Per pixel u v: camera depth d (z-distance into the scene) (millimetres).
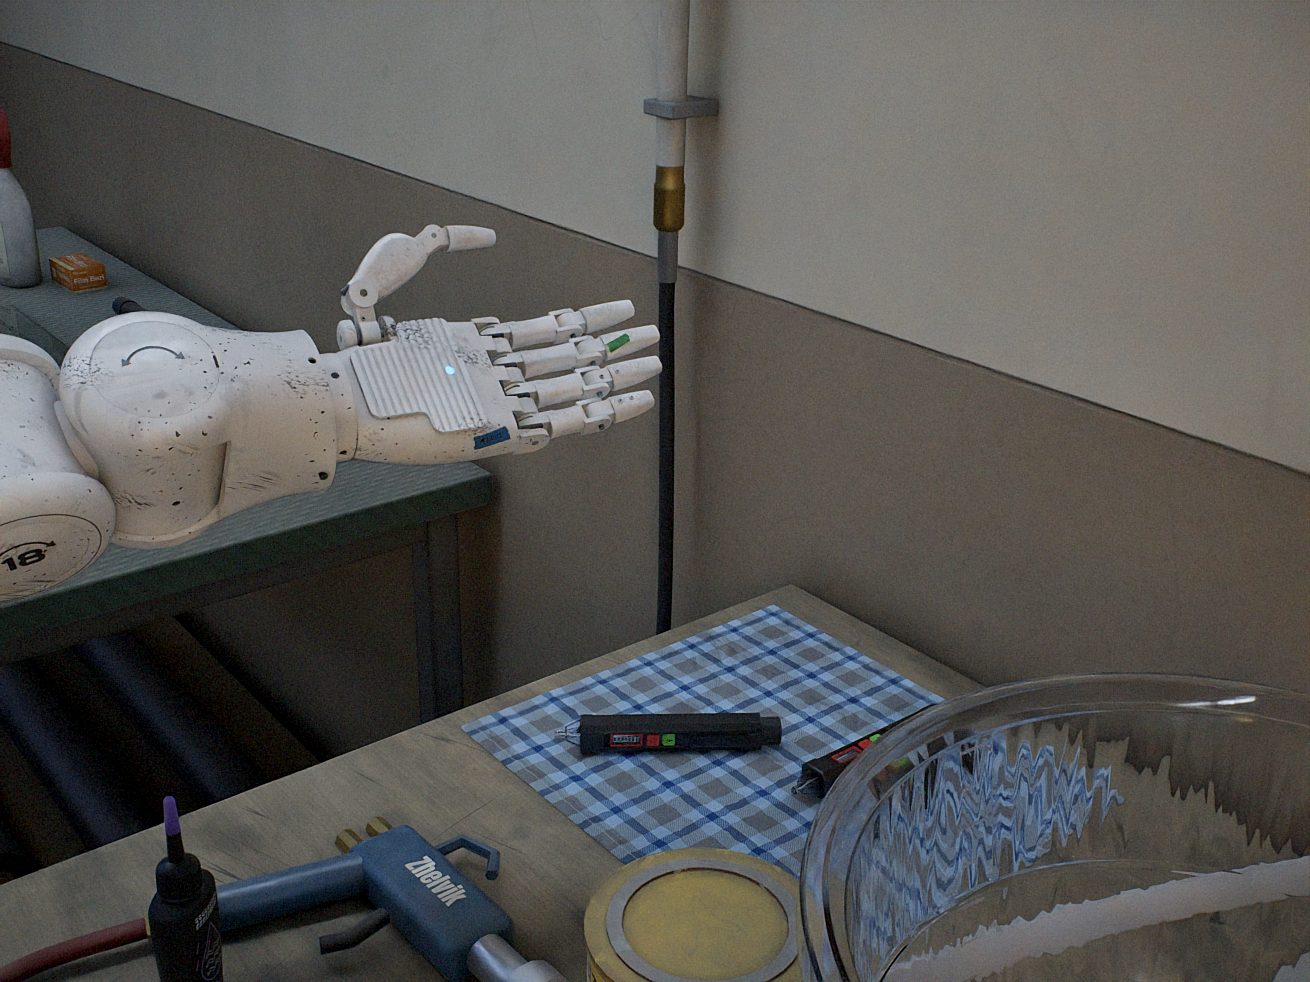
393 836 851
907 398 1091
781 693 1064
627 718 984
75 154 2487
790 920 645
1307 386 841
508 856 881
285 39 1761
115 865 864
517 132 1416
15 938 803
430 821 912
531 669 1649
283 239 1902
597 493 1456
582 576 1516
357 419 686
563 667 1591
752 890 665
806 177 1120
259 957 794
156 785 2074
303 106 1765
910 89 1019
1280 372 852
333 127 1717
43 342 1981
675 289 1280
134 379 617
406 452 698
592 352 764
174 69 2055
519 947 807
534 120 1389
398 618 1899
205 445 623
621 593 1465
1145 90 877
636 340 773
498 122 1438
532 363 751
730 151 1181
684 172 1233
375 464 1608
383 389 697
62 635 1358
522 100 1397
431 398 704
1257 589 897
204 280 2156
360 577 1964
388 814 917
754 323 1208
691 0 1175
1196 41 844
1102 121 905
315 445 664
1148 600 963
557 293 1428
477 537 1676
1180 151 868
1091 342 950
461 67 1467
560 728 1013
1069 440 983
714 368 1263
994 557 1061
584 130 1330
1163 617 957
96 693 2298
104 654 2259
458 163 1515
